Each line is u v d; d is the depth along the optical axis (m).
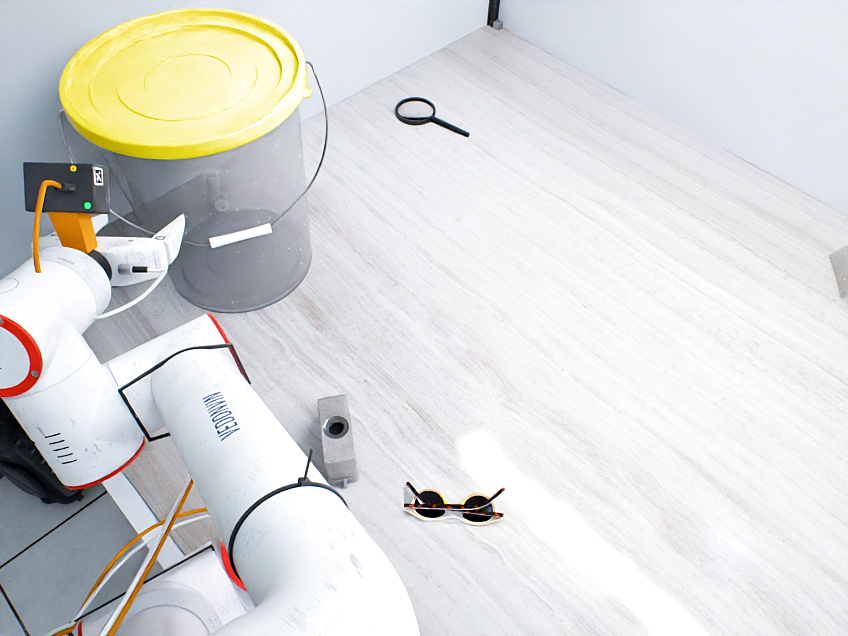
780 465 0.993
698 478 0.976
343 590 0.329
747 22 1.251
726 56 1.317
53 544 1.729
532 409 1.036
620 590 0.877
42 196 0.576
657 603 0.869
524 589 0.874
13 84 0.980
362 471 0.965
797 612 0.868
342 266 1.199
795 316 1.164
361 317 1.132
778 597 0.878
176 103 0.870
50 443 0.571
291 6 1.247
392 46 1.504
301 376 1.058
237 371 0.589
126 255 0.677
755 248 1.260
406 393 1.046
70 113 0.830
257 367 1.066
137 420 0.597
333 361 1.077
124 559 0.699
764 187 1.364
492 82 1.554
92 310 0.612
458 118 1.469
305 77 0.904
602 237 1.264
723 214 1.313
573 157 1.402
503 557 0.898
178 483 0.946
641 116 1.494
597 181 1.359
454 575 0.882
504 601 0.864
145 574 0.535
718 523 0.936
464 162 1.381
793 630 0.855
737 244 1.264
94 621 0.644
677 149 1.429
